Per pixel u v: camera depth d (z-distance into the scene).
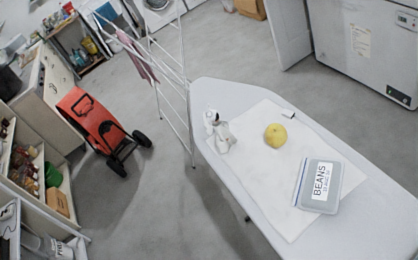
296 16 2.202
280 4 2.078
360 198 0.686
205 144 1.036
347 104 1.974
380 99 1.881
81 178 2.584
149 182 2.219
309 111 2.074
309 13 2.060
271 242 0.710
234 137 0.957
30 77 2.463
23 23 3.809
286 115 0.956
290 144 0.890
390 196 0.653
